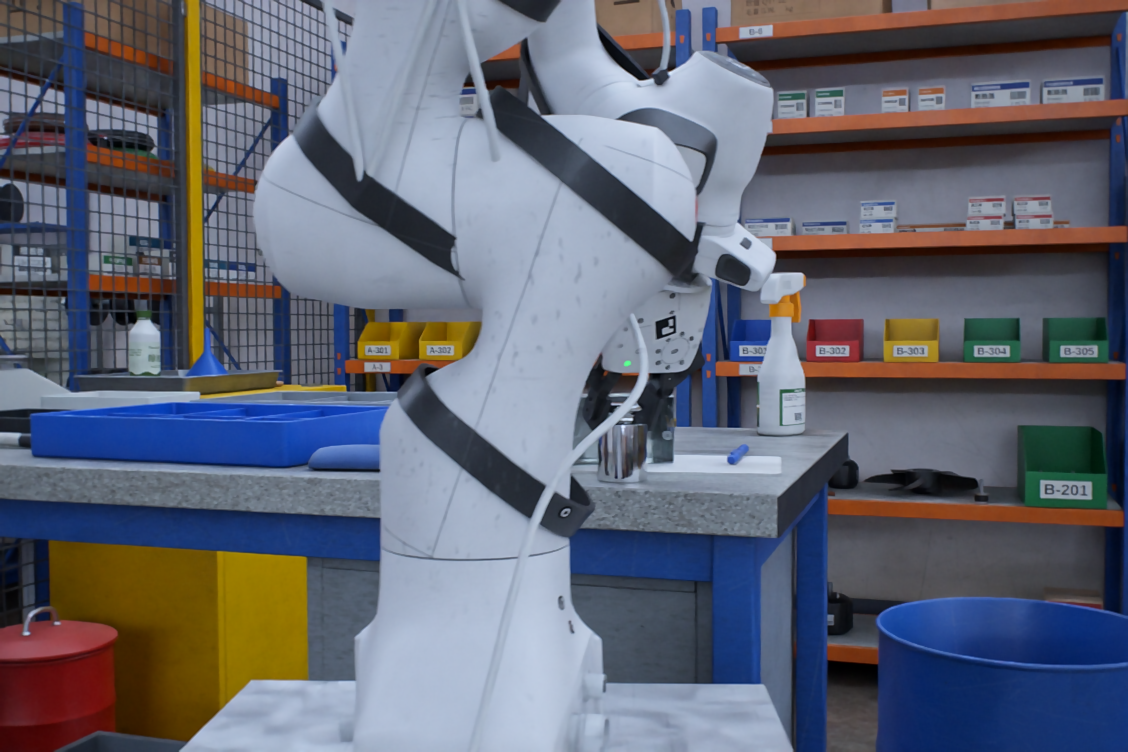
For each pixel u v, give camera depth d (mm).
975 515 3383
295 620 2979
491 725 599
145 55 3386
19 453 1455
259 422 1296
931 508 3420
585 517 690
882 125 3426
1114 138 3607
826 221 3741
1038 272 3751
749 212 4029
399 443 669
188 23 3384
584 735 634
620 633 1199
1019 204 3414
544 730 605
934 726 1683
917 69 3844
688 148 966
